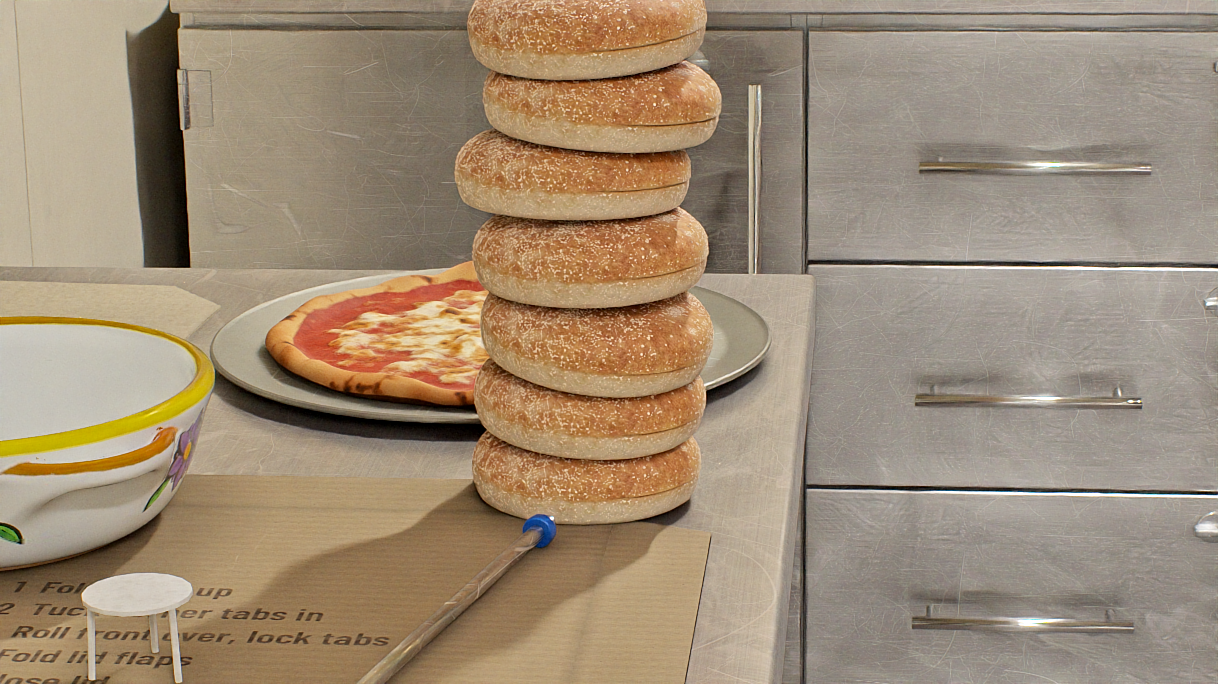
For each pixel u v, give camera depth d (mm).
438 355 1605
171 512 1385
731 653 1211
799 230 2845
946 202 2824
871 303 2858
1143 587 2913
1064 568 2915
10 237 2487
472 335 1630
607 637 1222
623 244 1317
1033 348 2856
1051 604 2927
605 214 1319
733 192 2841
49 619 1251
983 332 2856
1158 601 2916
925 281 2847
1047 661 2944
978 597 2932
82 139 2706
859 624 2952
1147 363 2849
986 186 2816
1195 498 2883
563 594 1272
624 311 1342
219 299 1778
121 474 1268
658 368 1330
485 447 1387
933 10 2758
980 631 2942
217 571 1306
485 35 1313
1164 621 2921
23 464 1260
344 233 2889
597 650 1208
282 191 2883
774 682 1189
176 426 1315
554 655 1203
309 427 1523
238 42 2845
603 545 1333
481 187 1330
